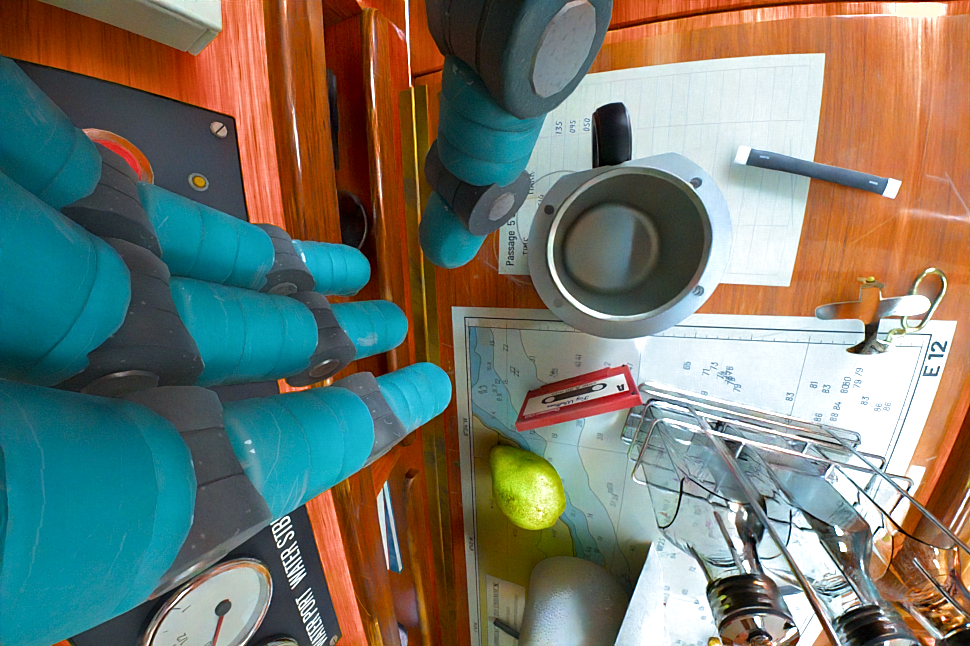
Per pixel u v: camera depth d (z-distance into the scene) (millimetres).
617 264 231
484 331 302
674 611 296
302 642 140
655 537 285
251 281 60
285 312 52
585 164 237
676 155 143
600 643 240
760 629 94
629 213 220
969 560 721
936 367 176
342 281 82
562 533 323
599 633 248
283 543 131
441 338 322
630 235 223
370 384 60
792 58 174
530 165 252
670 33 196
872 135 167
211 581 103
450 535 386
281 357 51
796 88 178
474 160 59
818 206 188
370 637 186
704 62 193
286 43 109
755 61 183
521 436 314
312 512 149
